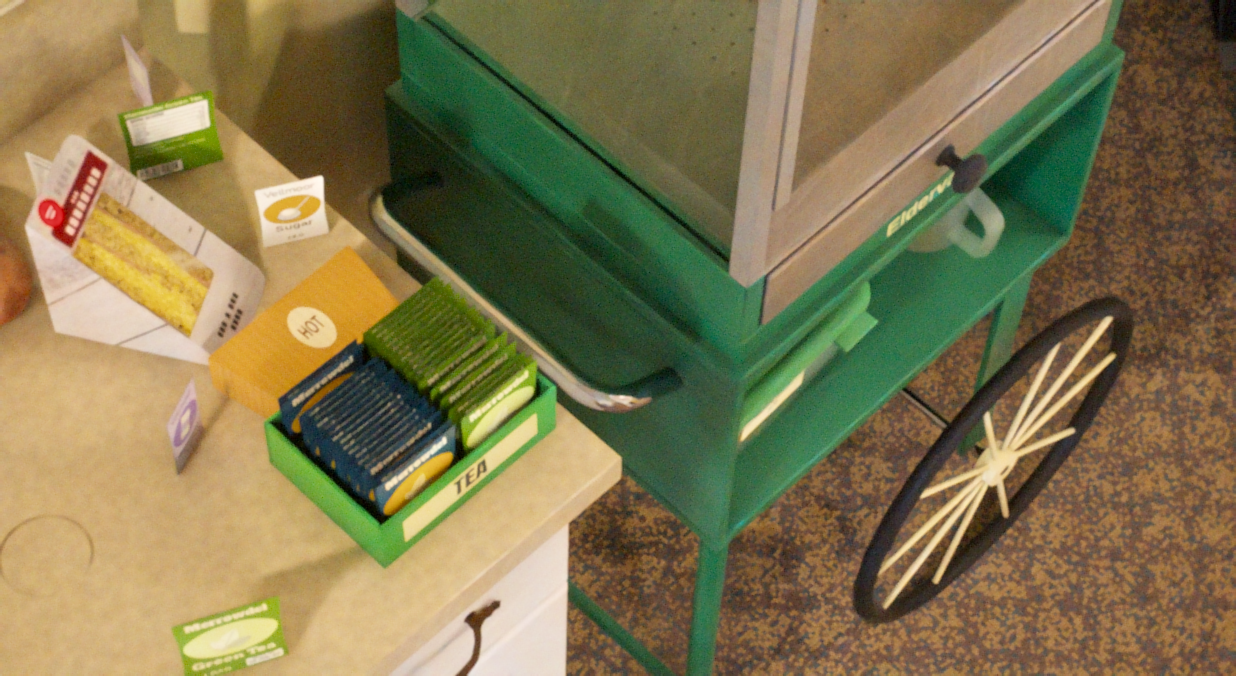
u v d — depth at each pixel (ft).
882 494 8.863
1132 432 9.027
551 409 5.439
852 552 8.735
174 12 6.183
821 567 8.700
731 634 8.552
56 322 5.587
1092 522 8.824
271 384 5.425
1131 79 9.905
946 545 8.759
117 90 5.996
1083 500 8.871
